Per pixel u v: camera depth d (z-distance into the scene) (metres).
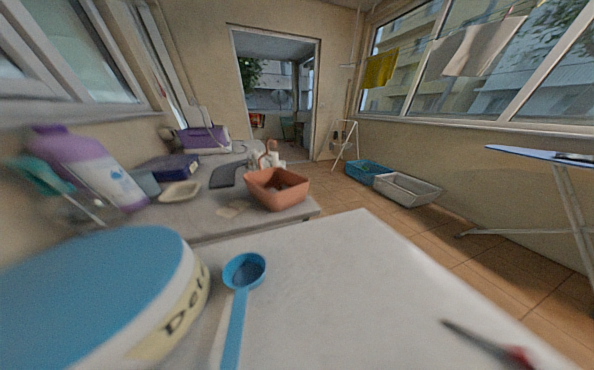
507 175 1.150
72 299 0.125
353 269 0.254
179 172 0.500
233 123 2.085
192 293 0.174
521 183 1.100
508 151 0.913
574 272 0.977
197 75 1.683
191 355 0.164
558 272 0.975
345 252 0.283
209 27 1.509
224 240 0.336
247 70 5.339
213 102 1.874
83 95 0.462
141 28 1.305
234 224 0.335
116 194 0.332
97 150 0.296
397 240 0.311
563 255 1.013
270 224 0.357
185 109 0.714
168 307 0.145
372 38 1.918
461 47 1.081
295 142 4.510
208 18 1.473
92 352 0.103
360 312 0.200
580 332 0.711
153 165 0.521
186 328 0.170
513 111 1.088
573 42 0.861
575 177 0.912
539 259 1.058
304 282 0.234
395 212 1.519
